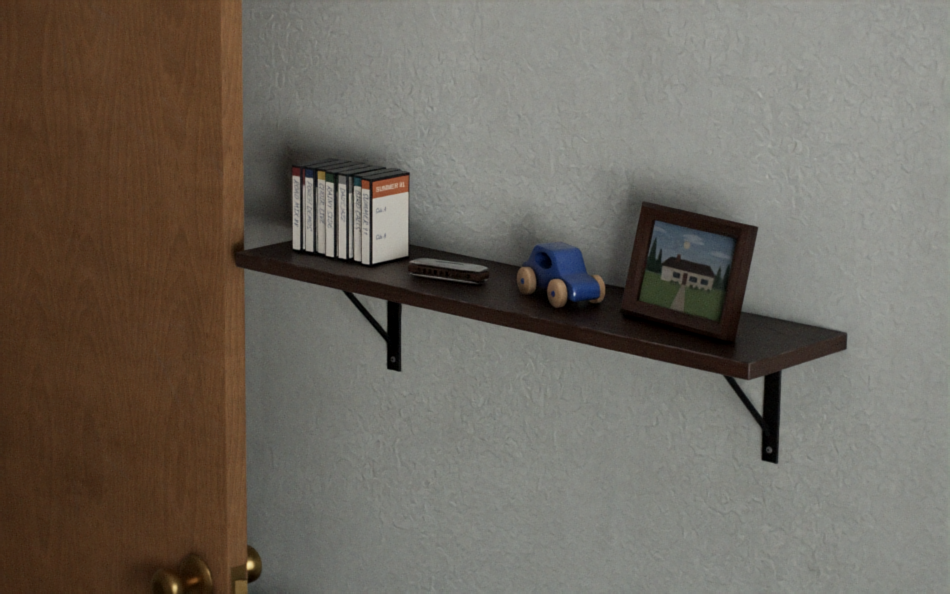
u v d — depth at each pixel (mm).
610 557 3352
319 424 3657
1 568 3916
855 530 3098
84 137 3619
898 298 3006
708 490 3231
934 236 2961
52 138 3667
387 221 3360
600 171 3258
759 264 3125
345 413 3620
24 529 3861
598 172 3260
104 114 3582
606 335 3045
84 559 3774
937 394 2993
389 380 3555
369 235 3343
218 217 3457
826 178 3042
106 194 3607
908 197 2975
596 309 3150
